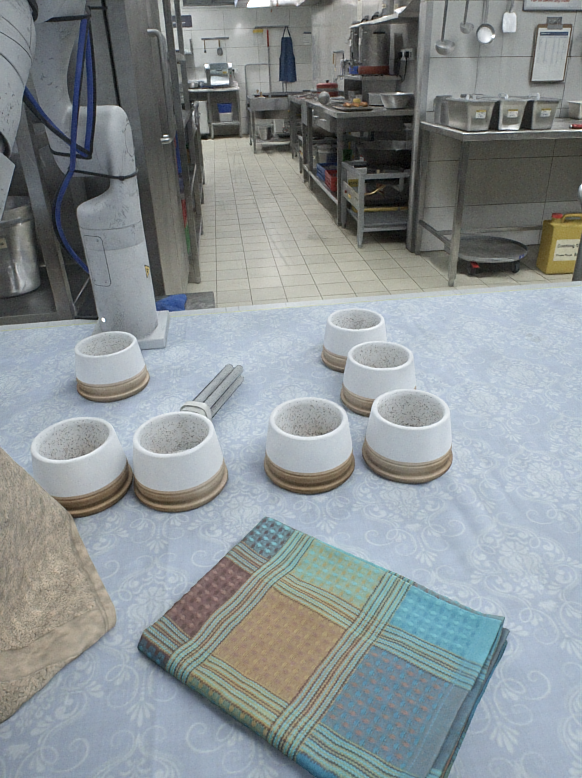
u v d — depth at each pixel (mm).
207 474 566
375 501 574
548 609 454
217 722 383
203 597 457
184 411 673
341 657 409
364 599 453
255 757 362
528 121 3026
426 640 419
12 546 426
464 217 3896
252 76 10594
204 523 553
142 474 558
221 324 973
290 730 360
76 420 603
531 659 416
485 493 579
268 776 352
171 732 377
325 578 474
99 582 486
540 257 3571
